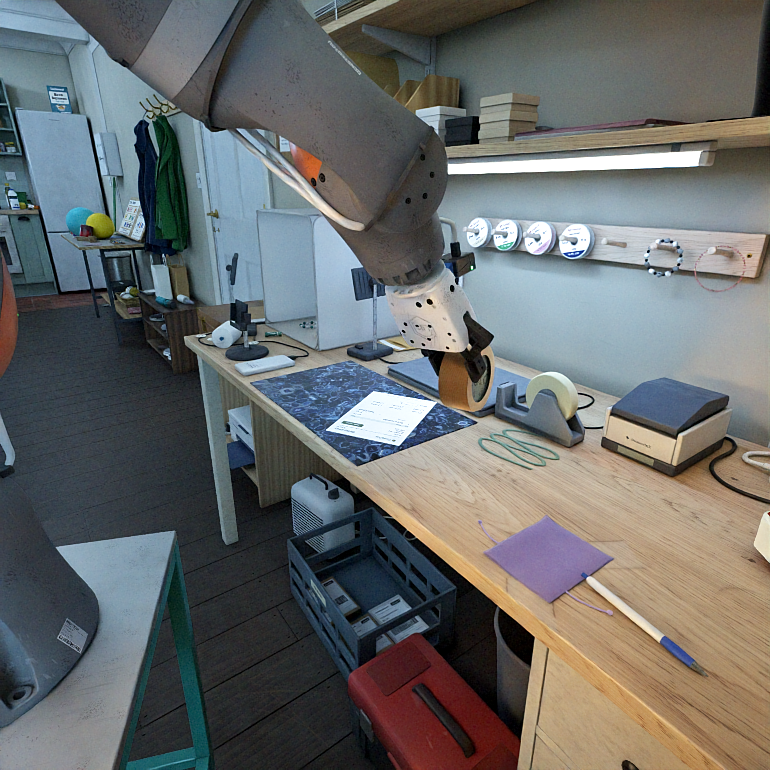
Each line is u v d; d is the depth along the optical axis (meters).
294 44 0.391
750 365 0.898
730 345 0.916
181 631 0.822
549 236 1.119
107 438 2.518
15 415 2.769
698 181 0.903
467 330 0.624
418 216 0.486
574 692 0.549
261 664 1.334
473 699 1.054
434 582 1.392
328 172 0.475
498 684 1.165
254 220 2.550
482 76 1.229
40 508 1.977
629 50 0.951
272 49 0.386
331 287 1.351
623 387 1.100
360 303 1.422
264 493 1.956
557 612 0.542
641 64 0.940
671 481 0.782
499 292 1.326
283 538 1.804
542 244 1.135
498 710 1.198
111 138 4.612
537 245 1.145
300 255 1.655
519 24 1.122
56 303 5.360
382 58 1.368
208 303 3.450
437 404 1.047
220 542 1.784
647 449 0.814
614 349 1.098
